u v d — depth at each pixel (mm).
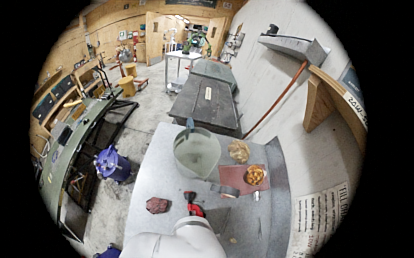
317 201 102
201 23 4373
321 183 117
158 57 3074
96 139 997
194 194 293
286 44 197
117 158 719
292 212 176
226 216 258
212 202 285
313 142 192
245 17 793
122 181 898
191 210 241
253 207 284
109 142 1065
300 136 259
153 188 276
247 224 240
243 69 932
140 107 1636
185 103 538
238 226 235
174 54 1320
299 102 271
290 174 266
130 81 1501
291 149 296
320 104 121
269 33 311
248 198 306
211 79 817
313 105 136
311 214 97
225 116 541
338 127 90
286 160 310
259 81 612
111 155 706
